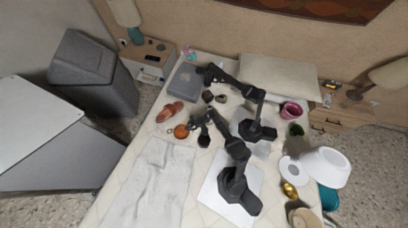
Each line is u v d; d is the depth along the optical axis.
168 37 1.645
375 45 1.260
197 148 1.083
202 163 1.036
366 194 1.605
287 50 1.422
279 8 1.147
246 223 0.896
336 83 1.480
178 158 1.034
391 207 1.578
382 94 1.617
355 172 1.696
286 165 1.068
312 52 1.390
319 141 1.831
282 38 1.342
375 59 1.346
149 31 1.653
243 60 1.271
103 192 0.925
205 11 1.316
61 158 0.884
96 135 0.997
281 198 0.983
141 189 0.934
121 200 0.905
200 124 0.906
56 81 1.170
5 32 1.143
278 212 0.946
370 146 1.861
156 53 1.579
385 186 1.662
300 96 1.163
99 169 1.208
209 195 0.941
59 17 1.376
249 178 1.009
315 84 1.187
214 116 0.886
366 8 1.069
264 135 1.114
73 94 1.311
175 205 0.887
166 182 0.960
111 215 0.873
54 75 1.120
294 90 1.143
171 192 0.936
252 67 1.205
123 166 0.992
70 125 0.803
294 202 0.981
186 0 1.290
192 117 0.883
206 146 1.025
